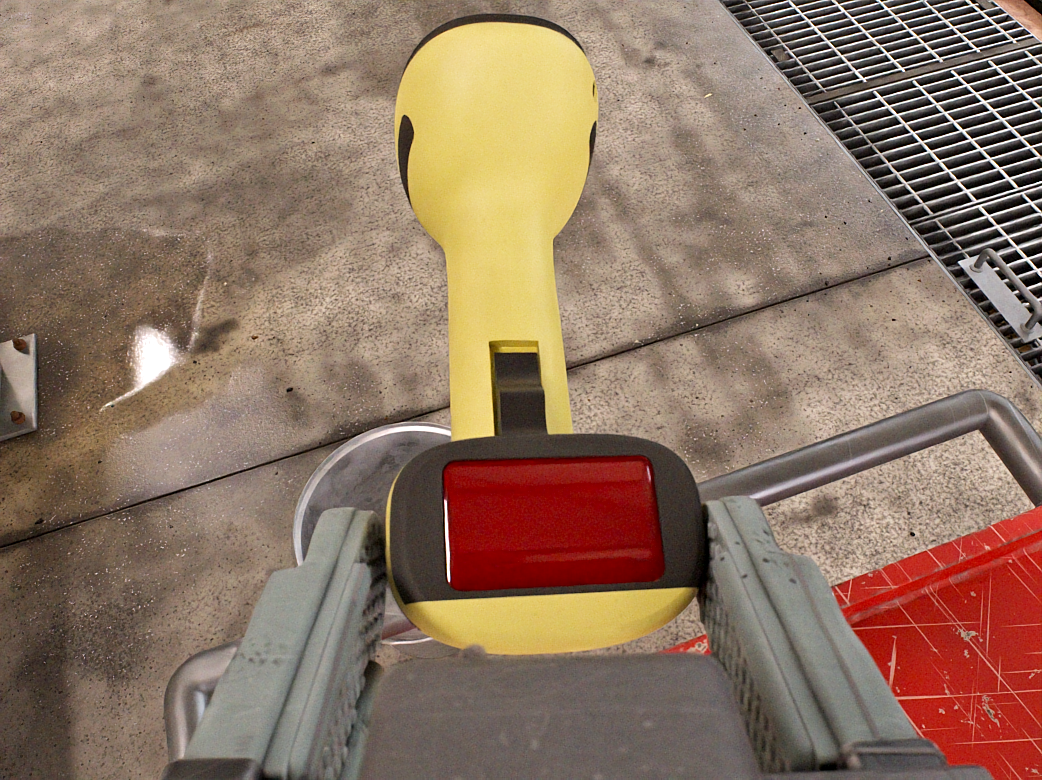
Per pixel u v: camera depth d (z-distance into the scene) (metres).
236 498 1.310
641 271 1.525
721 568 0.141
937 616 0.424
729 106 1.768
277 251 1.603
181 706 0.397
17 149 1.825
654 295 1.492
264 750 0.104
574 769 0.061
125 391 1.438
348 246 1.600
